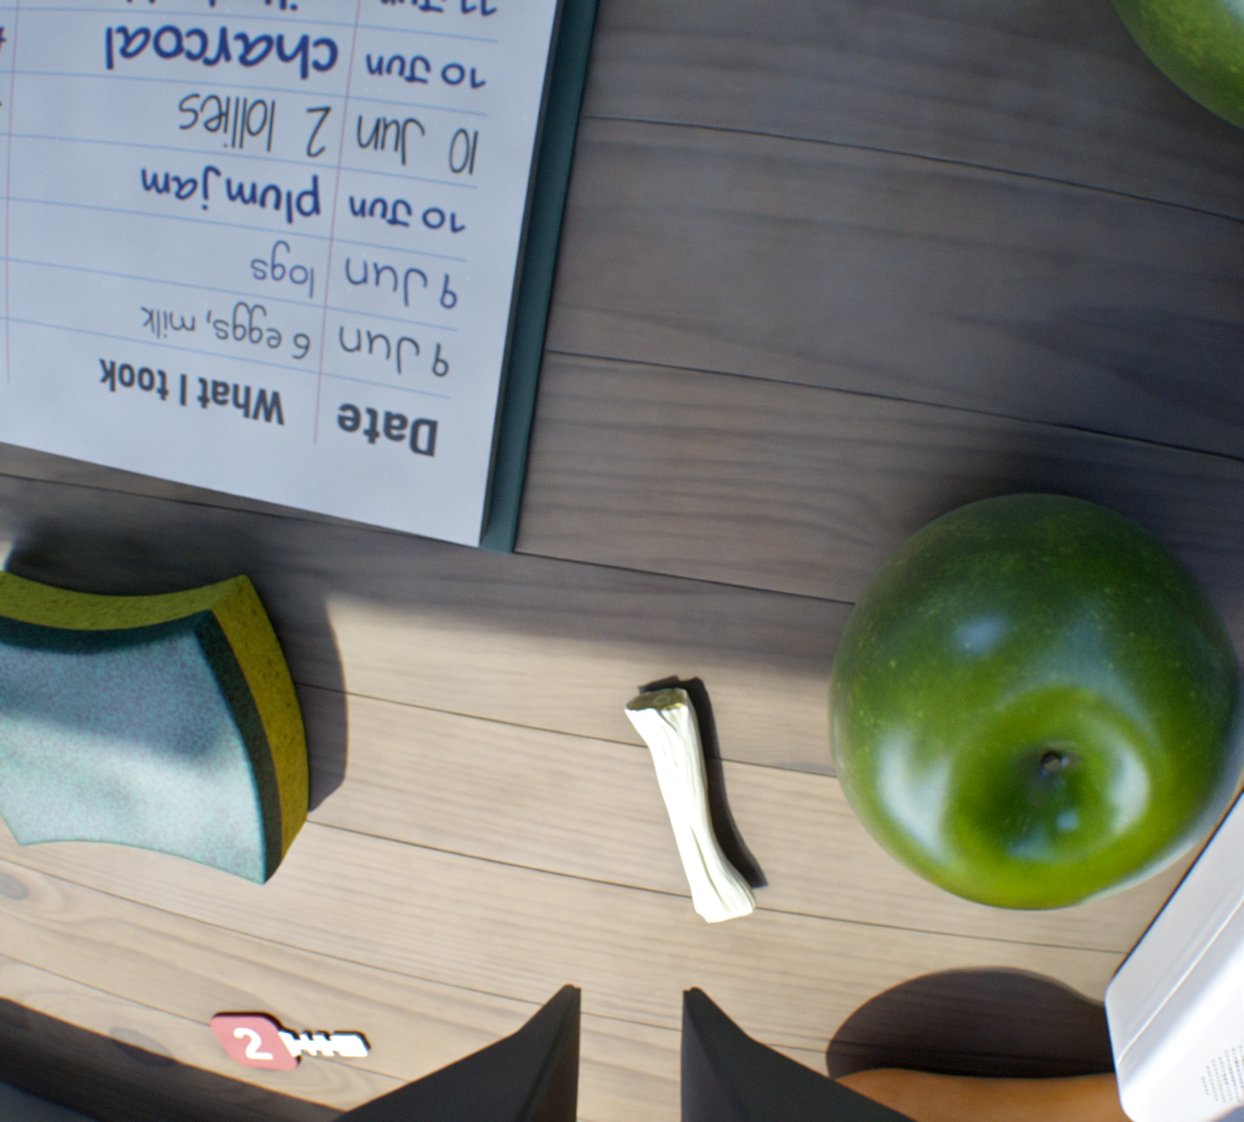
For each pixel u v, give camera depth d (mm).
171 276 221
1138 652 162
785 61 194
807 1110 113
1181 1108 231
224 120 205
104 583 272
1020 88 188
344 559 255
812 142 200
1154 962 247
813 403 221
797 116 198
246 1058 343
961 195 199
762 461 228
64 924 336
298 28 196
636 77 200
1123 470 214
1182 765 164
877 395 219
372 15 193
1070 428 213
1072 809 177
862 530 230
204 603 250
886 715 177
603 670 255
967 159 196
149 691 246
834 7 188
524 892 288
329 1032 330
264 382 228
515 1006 308
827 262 209
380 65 197
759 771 259
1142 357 204
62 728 257
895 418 219
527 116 198
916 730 173
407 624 260
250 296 221
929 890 266
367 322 220
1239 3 123
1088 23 180
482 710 266
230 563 262
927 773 174
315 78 200
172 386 232
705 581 242
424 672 264
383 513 237
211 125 206
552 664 257
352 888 300
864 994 284
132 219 217
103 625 255
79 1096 385
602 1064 313
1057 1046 282
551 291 219
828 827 263
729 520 235
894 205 202
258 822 257
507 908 292
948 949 273
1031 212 197
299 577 260
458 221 208
